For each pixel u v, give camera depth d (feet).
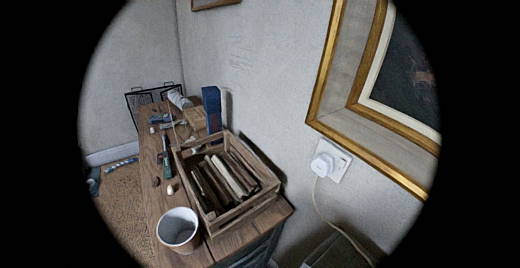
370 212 1.048
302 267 0.837
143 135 2.625
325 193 1.383
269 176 1.641
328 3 0.925
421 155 0.649
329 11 0.939
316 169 1.230
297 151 1.556
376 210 1.006
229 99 2.605
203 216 1.195
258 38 1.598
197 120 2.773
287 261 2.400
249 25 1.661
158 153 2.306
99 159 4.873
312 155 1.404
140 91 4.645
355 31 0.761
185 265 1.196
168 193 1.750
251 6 1.546
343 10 0.735
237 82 2.222
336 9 0.743
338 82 0.922
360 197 1.097
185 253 1.232
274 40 1.421
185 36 4.015
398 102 0.725
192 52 3.777
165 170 1.974
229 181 1.709
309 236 1.736
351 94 0.873
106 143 4.882
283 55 1.382
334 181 1.269
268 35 1.466
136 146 5.541
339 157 1.142
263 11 1.428
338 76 0.908
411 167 0.683
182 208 1.306
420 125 0.646
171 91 3.663
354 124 0.912
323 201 1.426
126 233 3.328
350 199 1.174
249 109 2.136
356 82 0.830
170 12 4.263
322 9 0.972
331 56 0.865
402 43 0.633
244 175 1.830
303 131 1.421
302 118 1.391
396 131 0.721
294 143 1.562
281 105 1.577
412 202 0.788
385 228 0.962
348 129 0.936
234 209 1.268
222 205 1.575
